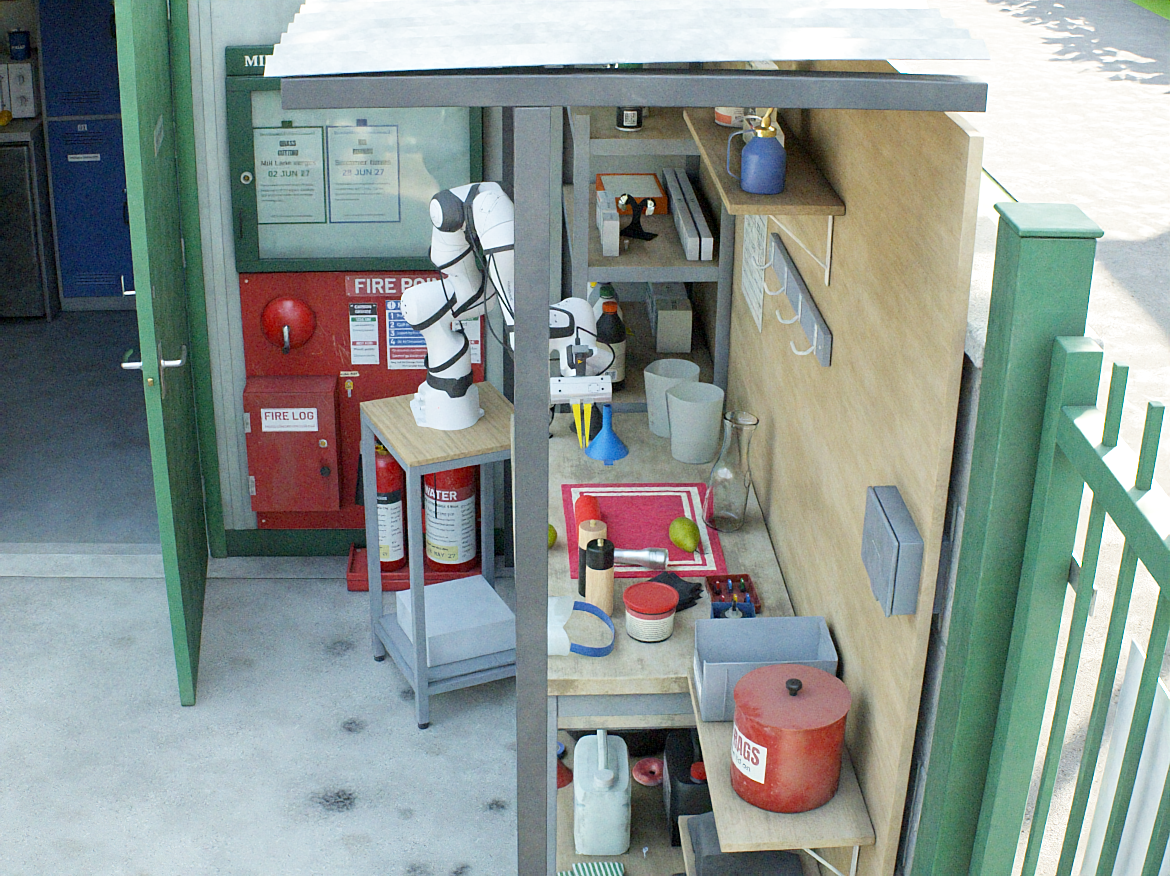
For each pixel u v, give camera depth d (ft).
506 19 7.094
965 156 6.631
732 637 9.532
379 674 15.218
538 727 7.623
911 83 6.457
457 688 14.386
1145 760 5.667
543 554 7.248
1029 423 6.492
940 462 7.153
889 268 8.014
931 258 7.215
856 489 8.820
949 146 6.869
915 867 7.729
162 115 14.317
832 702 8.389
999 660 6.952
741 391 12.995
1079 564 6.442
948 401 7.035
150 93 13.349
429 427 13.936
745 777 8.459
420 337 16.296
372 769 13.828
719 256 13.311
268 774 13.713
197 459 16.570
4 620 15.901
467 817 13.237
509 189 12.883
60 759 13.774
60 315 23.950
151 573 16.882
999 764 6.941
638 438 13.142
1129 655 5.866
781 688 8.502
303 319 15.980
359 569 16.766
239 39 15.064
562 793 12.723
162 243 14.029
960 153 6.703
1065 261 6.215
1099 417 6.112
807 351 9.646
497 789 13.601
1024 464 6.567
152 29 13.572
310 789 13.537
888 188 7.997
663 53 6.417
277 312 15.933
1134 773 5.591
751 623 9.502
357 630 15.939
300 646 15.642
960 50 6.460
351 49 6.614
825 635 9.360
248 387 16.099
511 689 15.023
